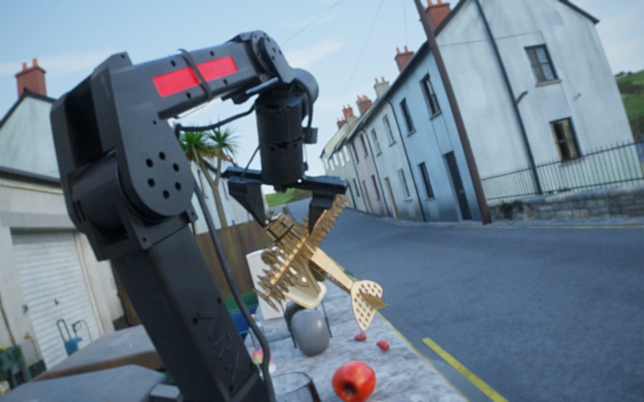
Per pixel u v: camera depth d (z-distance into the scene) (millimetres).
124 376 816
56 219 6282
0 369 3494
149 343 1098
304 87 513
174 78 329
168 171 277
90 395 699
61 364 1045
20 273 5291
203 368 282
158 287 273
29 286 5431
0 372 3506
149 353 1024
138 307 289
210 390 287
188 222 305
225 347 299
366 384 626
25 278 5385
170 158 282
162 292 273
